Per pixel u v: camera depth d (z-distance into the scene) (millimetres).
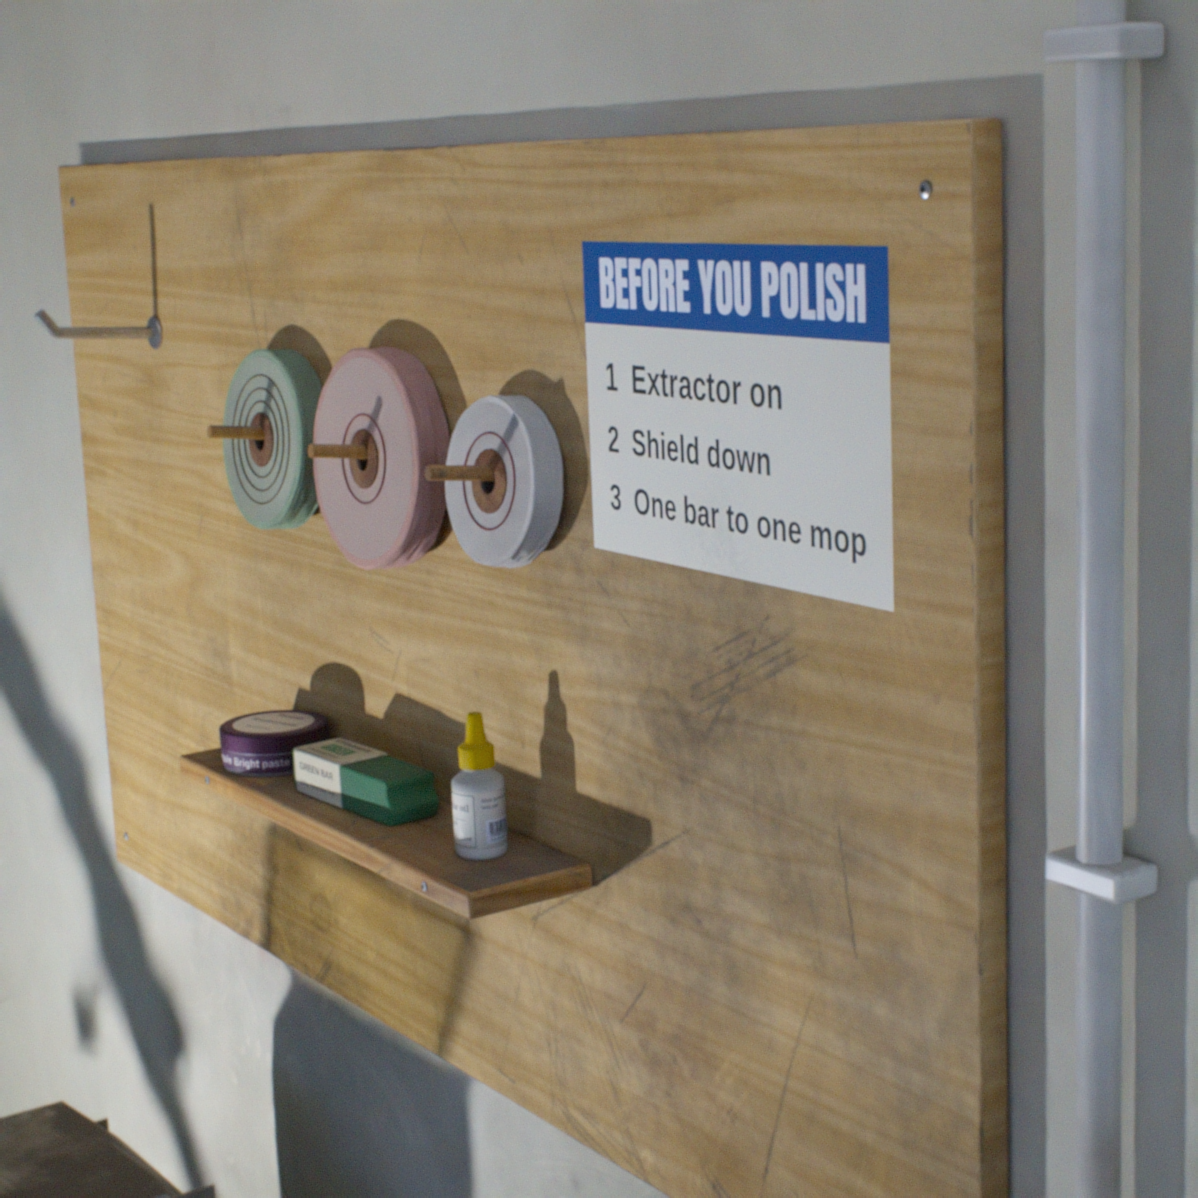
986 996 1037
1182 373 911
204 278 1631
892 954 1083
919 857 1056
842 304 1045
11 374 2065
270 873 1683
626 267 1186
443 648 1412
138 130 1746
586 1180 1401
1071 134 942
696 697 1189
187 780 1793
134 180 1711
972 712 1011
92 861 2069
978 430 985
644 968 1270
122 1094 2091
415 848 1340
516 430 1261
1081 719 947
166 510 1751
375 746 1509
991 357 984
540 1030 1378
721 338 1126
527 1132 1455
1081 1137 983
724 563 1151
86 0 1795
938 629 1023
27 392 2036
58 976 2196
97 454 1855
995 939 1035
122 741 1900
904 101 1024
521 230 1267
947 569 1012
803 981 1146
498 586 1344
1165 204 906
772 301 1088
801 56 1079
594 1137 1342
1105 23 887
